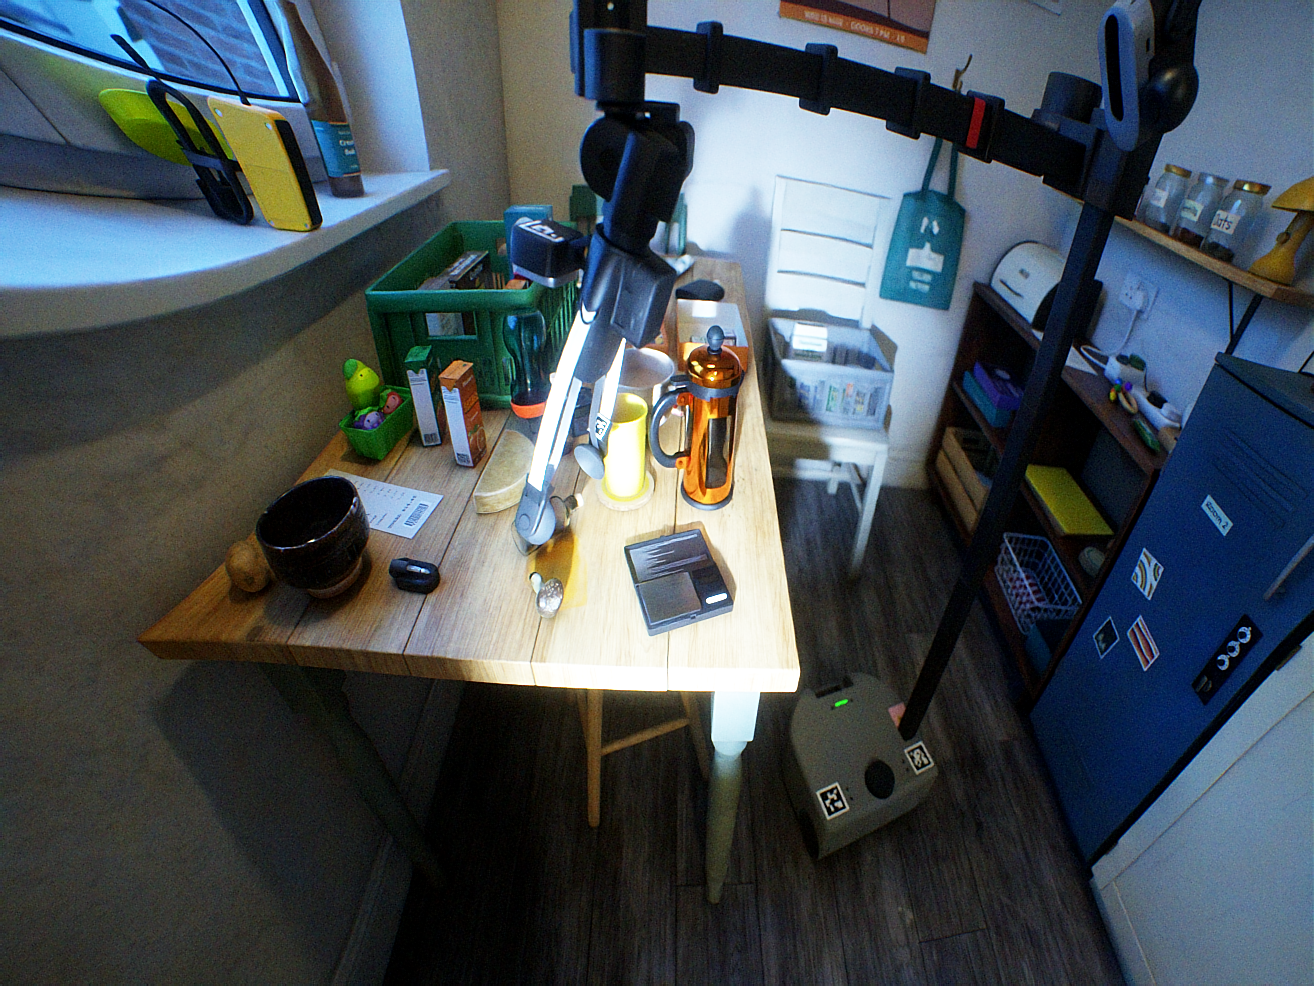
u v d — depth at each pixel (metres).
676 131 0.352
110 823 0.463
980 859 1.220
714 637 0.585
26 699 0.418
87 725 0.445
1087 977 1.036
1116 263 1.479
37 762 0.425
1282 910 0.708
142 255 0.481
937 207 1.633
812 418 1.537
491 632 0.537
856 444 1.535
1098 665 1.173
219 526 0.542
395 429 0.714
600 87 0.300
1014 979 1.029
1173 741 0.930
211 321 0.527
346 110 0.867
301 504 0.521
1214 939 0.803
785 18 1.325
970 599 0.994
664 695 1.414
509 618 0.554
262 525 0.468
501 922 0.965
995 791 1.355
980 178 1.619
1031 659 1.509
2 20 0.543
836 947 1.051
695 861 1.134
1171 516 0.964
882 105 0.460
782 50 0.401
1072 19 1.356
